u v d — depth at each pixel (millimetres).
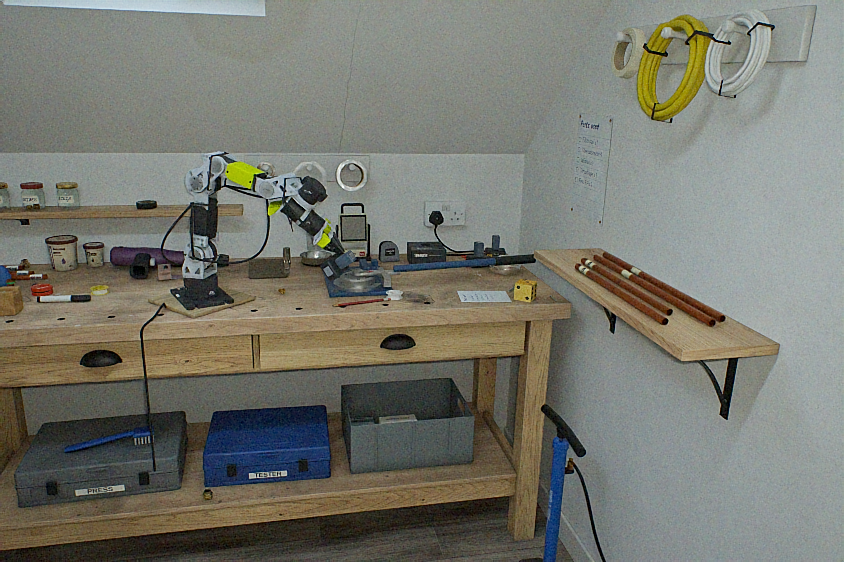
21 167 2126
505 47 1920
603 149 1866
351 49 1856
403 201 2415
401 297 1970
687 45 1448
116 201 2213
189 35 1741
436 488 2134
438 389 2456
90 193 2190
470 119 2223
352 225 2315
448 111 2168
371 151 2330
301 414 2282
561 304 1963
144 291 1967
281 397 2531
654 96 1488
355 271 2015
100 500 1982
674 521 1594
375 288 2000
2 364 1736
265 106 2041
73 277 2080
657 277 1628
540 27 1861
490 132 2306
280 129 2155
